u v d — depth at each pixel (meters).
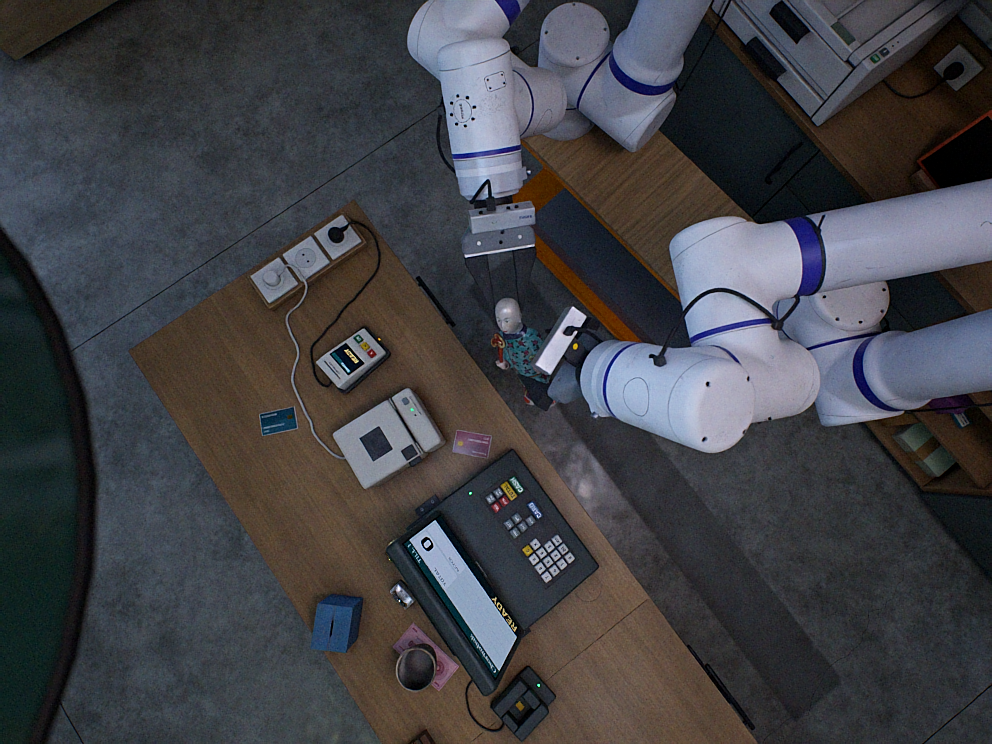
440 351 1.428
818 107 1.472
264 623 2.181
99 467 2.275
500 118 0.788
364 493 1.374
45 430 0.171
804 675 2.147
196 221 2.436
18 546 0.157
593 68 1.334
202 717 2.131
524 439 1.393
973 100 1.494
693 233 0.713
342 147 2.487
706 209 1.561
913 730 2.118
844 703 2.132
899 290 1.627
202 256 2.411
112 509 2.249
